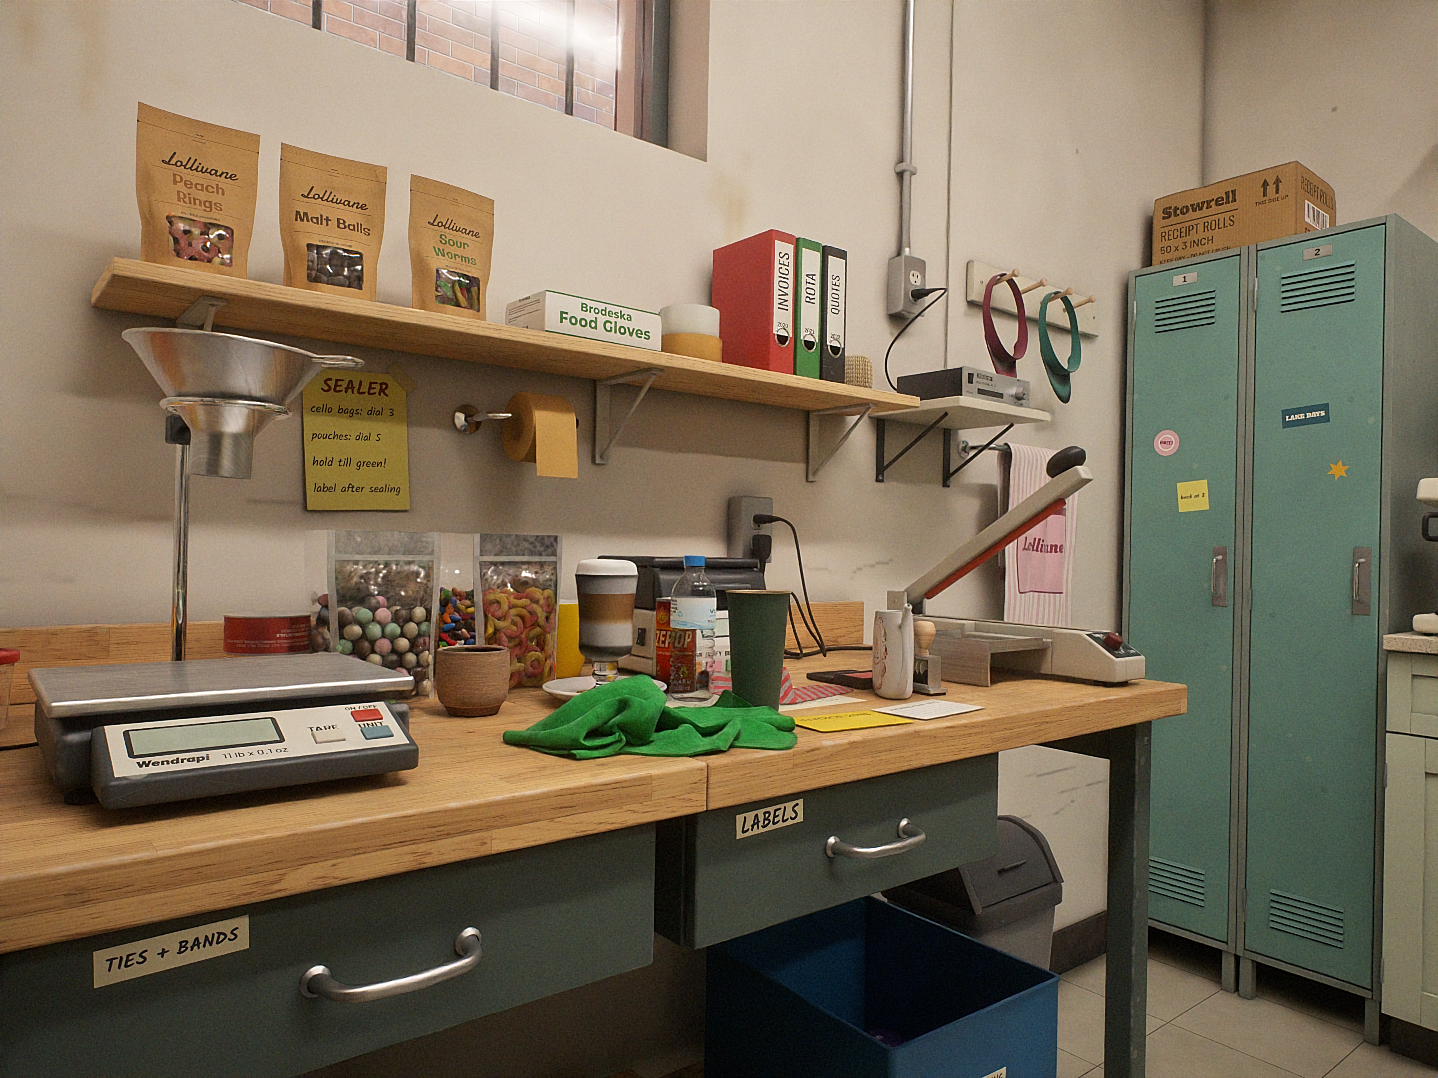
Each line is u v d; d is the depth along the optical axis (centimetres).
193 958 60.2
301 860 62.7
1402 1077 197.1
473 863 72.0
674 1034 166.7
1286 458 225.4
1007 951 179.0
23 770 76.3
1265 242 229.8
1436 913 196.6
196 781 64.5
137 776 62.7
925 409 184.5
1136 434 254.0
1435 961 196.5
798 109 183.2
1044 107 235.4
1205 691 238.9
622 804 78.4
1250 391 231.9
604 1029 157.6
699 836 85.6
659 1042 164.7
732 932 88.2
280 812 66.1
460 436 140.9
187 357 75.6
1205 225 251.8
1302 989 236.3
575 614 131.6
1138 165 264.5
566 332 134.0
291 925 63.9
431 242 125.6
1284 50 271.8
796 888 93.2
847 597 193.0
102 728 66.4
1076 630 142.6
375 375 132.8
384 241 133.6
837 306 165.5
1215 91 286.5
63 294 110.4
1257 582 229.8
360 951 66.8
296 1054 64.2
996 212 223.4
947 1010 156.8
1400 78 249.8
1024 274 230.7
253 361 77.1
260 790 71.7
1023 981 145.3
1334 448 217.6
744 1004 142.6
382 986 63.5
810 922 164.1
